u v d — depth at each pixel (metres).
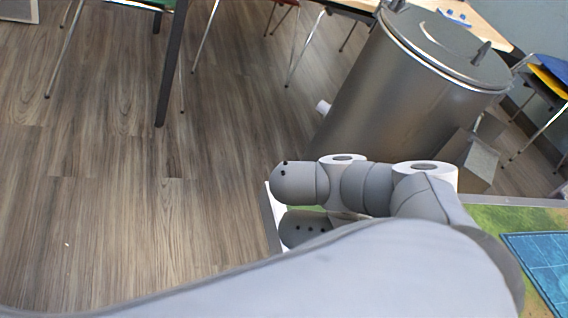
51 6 2.006
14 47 1.710
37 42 1.785
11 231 1.177
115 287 1.175
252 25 2.647
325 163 0.191
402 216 0.126
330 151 1.344
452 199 0.135
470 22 1.746
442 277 0.073
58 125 1.508
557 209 0.582
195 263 1.322
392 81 1.099
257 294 0.063
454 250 0.080
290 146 1.918
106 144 1.529
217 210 1.504
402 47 1.039
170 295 0.064
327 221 0.210
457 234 0.087
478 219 0.494
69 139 1.482
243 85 2.129
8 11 1.777
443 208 0.116
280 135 1.949
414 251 0.076
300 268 0.070
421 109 1.095
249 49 2.414
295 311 0.061
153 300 0.063
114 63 1.875
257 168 1.735
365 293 0.066
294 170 0.195
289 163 0.199
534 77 2.533
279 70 2.370
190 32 2.308
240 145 1.797
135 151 1.557
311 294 0.064
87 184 1.379
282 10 2.993
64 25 1.909
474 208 0.507
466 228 0.098
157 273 1.251
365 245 0.076
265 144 1.863
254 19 2.720
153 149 1.597
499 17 3.324
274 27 2.744
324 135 1.376
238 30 2.531
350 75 1.270
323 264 0.071
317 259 0.072
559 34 2.857
